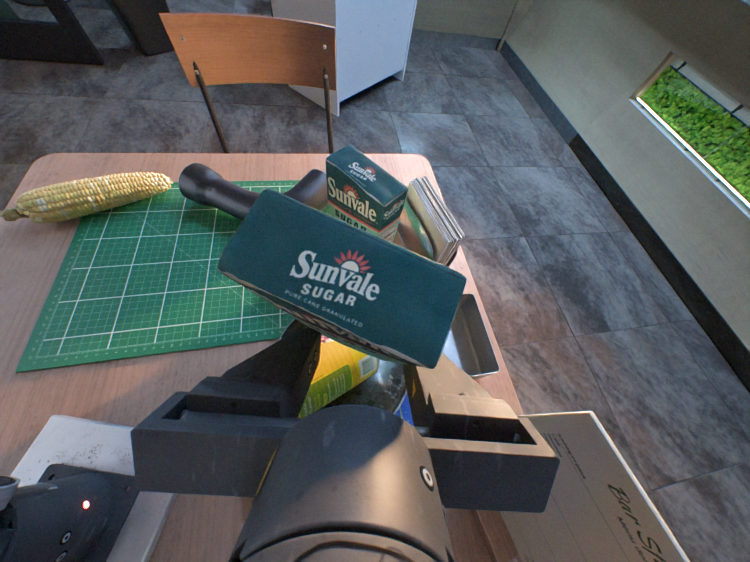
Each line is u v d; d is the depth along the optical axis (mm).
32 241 379
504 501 101
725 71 1337
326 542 50
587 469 165
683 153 1520
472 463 96
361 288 98
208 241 414
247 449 92
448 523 293
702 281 1411
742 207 1338
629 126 1755
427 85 2240
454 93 2237
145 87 1731
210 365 335
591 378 1195
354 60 1698
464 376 145
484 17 2503
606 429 1098
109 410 299
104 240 392
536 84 2342
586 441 160
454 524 293
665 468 1057
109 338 331
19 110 1489
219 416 99
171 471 93
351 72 1738
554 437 184
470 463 96
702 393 1235
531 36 2454
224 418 99
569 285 1430
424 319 98
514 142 2011
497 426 106
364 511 57
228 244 99
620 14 1777
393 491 64
